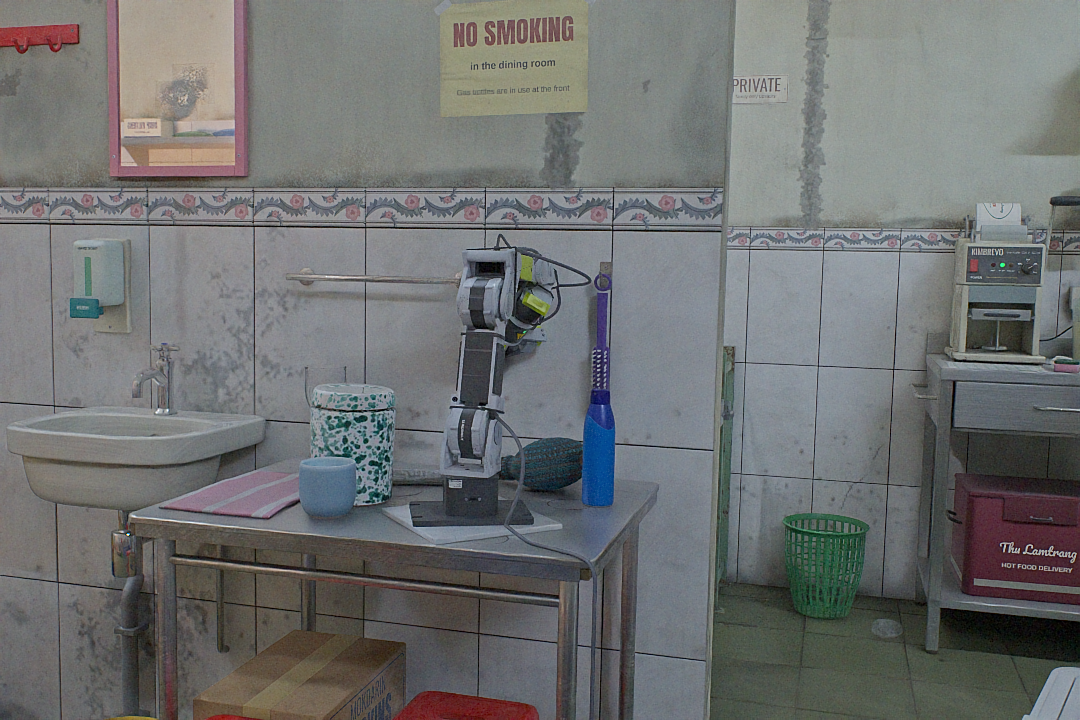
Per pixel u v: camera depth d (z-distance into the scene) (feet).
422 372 6.837
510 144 6.546
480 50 6.543
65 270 7.526
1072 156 11.142
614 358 6.479
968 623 11.240
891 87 11.575
